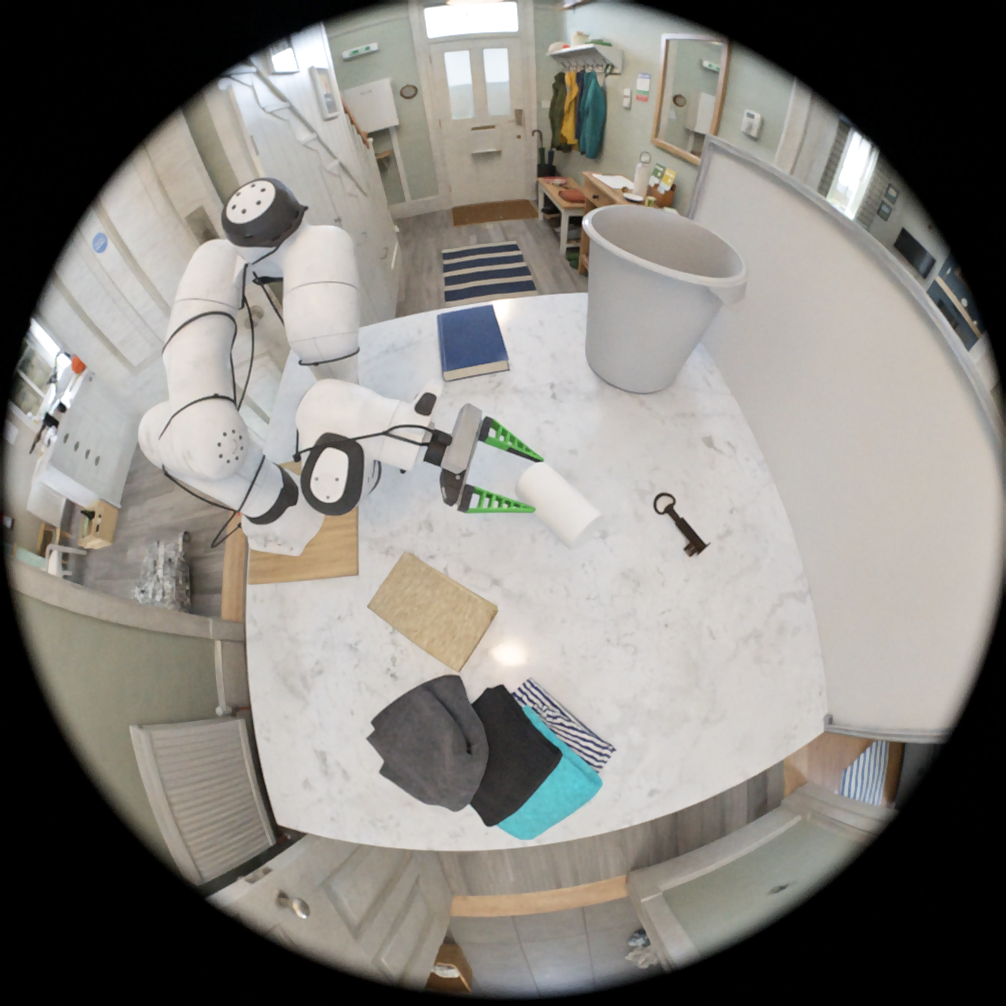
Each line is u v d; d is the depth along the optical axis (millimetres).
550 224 2617
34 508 1053
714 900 426
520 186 2774
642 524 627
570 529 450
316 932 180
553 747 417
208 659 1031
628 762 454
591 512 452
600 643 546
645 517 632
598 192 1429
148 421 305
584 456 690
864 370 337
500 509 461
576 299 900
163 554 1246
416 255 2467
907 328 216
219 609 1353
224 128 289
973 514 141
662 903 521
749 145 587
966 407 138
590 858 860
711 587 568
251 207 231
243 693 1158
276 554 624
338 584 607
